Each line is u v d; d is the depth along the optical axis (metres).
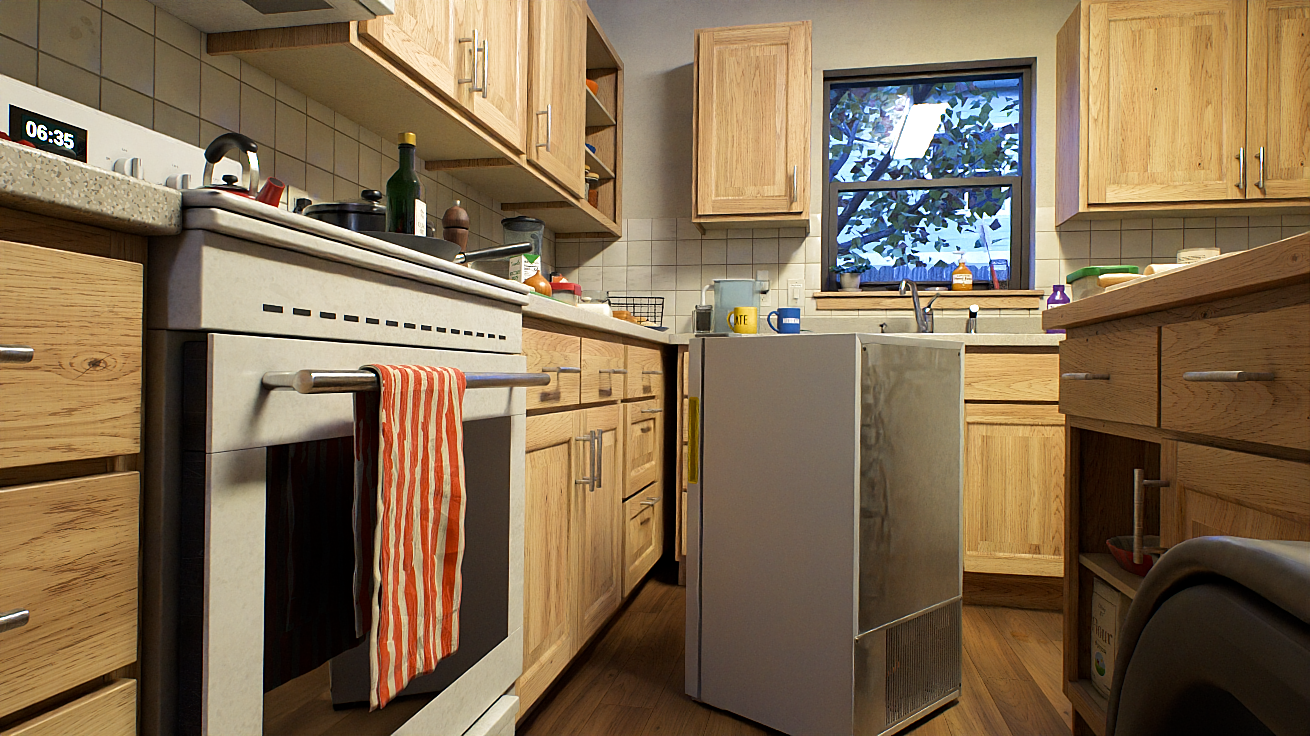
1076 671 1.693
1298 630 0.224
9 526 0.548
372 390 0.819
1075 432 1.697
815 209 3.416
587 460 1.952
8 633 0.548
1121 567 1.556
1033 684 2.056
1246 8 2.812
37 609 0.568
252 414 0.728
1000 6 3.273
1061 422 2.642
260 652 0.741
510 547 1.348
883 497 1.687
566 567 1.802
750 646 1.790
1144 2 2.870
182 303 0.682
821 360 1.668
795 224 3.362
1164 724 0.341
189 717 0.695
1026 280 3.324
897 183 3.438
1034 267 3.246
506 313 1.346
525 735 1.731
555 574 1.706
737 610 1.818
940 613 1.883
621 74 3.553
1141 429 1.326
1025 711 1.888
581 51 2.881
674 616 2.599
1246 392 0.965
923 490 1.806
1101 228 3.190
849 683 1.612
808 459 1.688
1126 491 1.694
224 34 1.552
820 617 1.662
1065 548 1.722
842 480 1.629
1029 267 3.323
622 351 2.267
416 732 1.035
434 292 1.092
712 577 1.872
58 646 0.584
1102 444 1.704
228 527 0.699
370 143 2.136
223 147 1.320
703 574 1.892
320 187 1.924
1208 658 0.273
